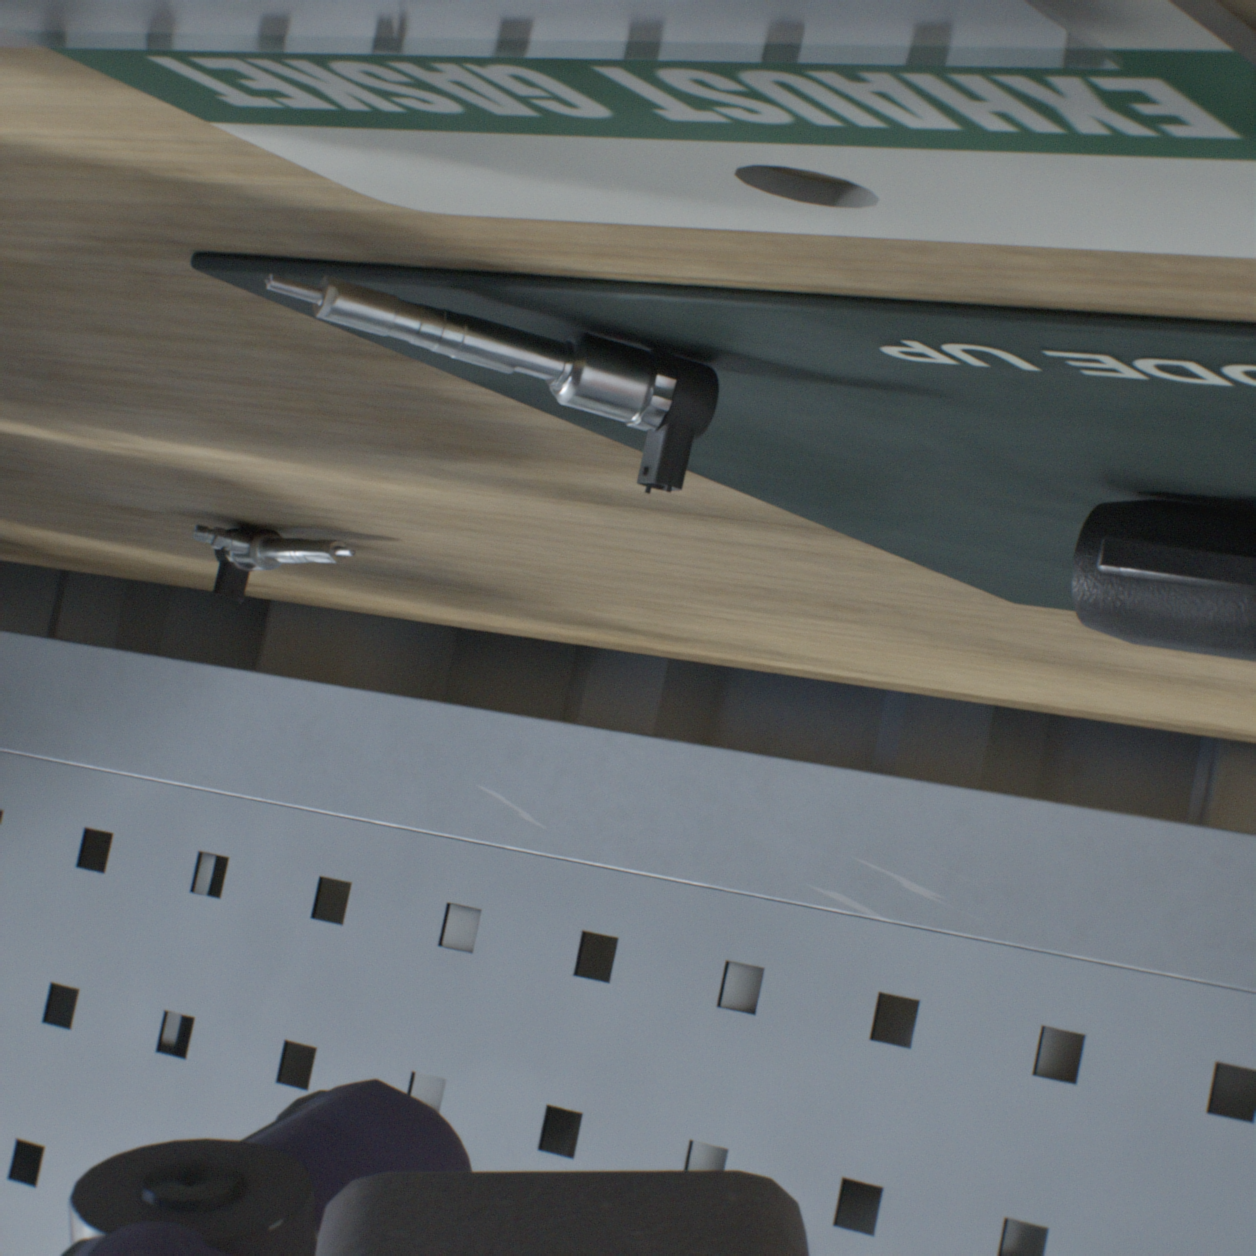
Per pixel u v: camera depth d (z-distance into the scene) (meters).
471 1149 0.756
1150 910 0.675
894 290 0.323
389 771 0.790
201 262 0.379
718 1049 0.725
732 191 0.286
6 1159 0.834
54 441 0.601
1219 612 0.386
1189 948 0.669
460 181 0.304
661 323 0.354
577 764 0.760
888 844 0.711
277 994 0.796
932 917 0.702
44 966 0.839
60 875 0.842
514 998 0.758
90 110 0.317
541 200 0.305
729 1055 0.723
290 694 0.811
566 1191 0.101
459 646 0.855
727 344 0.358
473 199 0.311
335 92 0.280
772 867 0.726
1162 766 0.740
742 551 0.553
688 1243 0.098
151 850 0.827
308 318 0.410
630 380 0.364
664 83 0.255
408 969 0.776
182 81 0.288
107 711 0.844
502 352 0.361
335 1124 0.181
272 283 0.353
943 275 0.312
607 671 0.819
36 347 0.485
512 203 0.309
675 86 0.255
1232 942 0.664
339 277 0.367
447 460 0.516
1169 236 0.270
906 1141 0.696
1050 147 0.250
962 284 0.314
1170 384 0.330
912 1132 0.695
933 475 0.418
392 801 0.788
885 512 0.459
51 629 0.932
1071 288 0.306
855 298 0.329
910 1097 0.697
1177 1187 0.661
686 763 0.744
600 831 0.753
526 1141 0.748
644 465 0.370
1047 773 0.755
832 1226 0.702
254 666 0.892
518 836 0.765
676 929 0.737
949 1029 0.695
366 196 0.330
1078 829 0.687
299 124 0.295
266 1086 0.793
